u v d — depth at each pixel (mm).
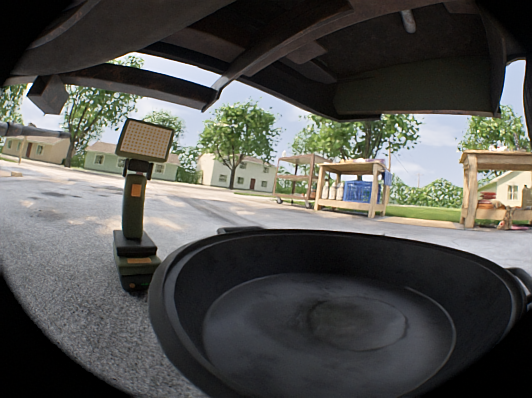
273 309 194
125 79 225
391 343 92
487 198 862
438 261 204
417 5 63
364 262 323
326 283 288
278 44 184
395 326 126
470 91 253
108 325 68
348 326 147
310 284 284
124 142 198
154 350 66
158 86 276
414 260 252
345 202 1914
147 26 82
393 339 99
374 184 1689
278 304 209
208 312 164
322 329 146
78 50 63
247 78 426
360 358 79
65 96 177
